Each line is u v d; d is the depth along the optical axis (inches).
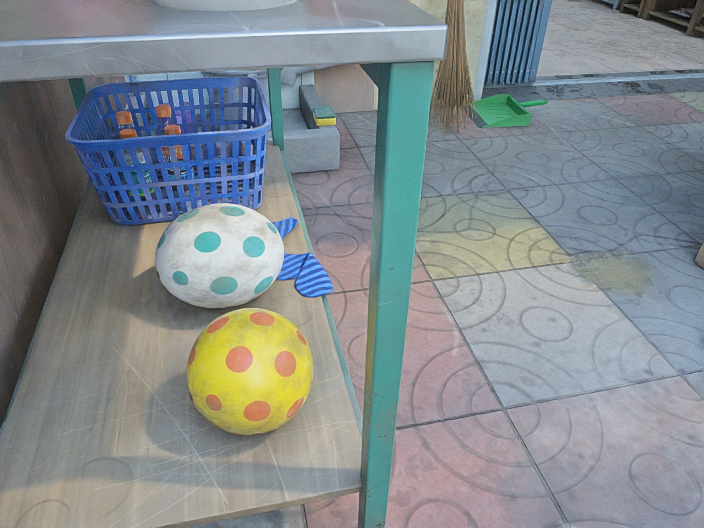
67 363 31.13
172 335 33.22
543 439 37.60
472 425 38.45
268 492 24.97
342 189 66.49
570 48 124.57
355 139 78.95
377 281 17.43
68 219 50.80
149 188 43.68
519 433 37.97
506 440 37.48
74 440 26.95
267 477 25.59
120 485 25.05
